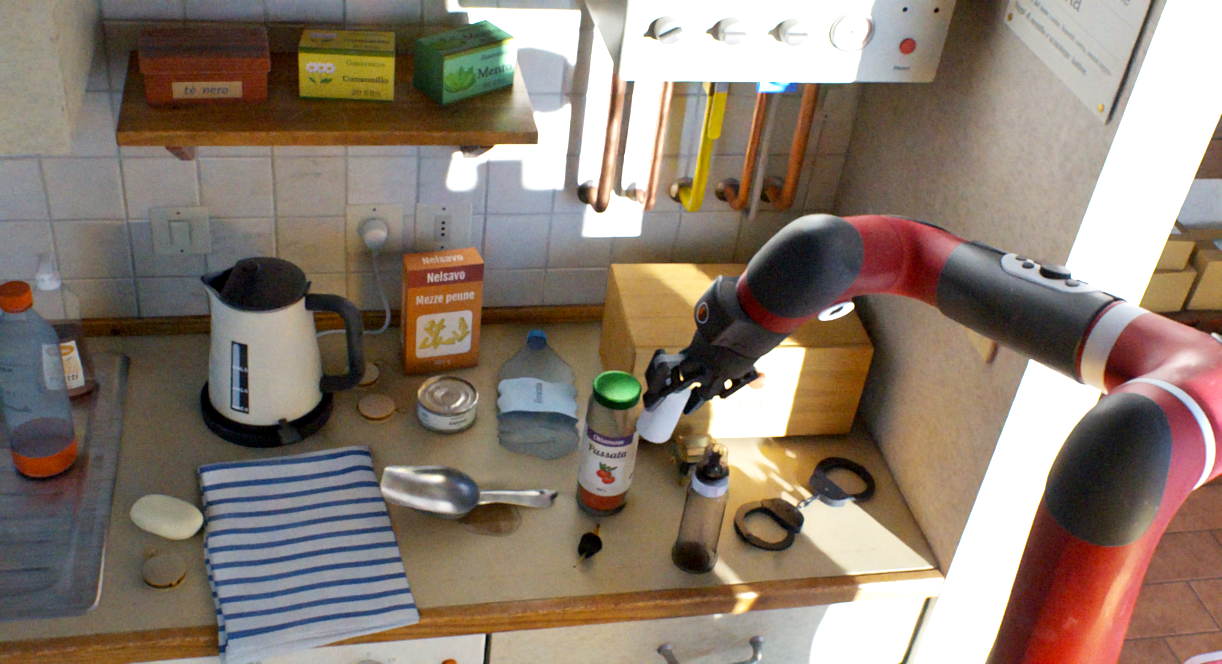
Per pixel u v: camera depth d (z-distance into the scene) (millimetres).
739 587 1725
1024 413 1610
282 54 1767
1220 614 3039
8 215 1839
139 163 1830
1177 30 1312
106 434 1817
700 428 1912
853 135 2030
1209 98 1372
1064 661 1164
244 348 1756
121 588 1614
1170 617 3015
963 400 1718
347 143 1633
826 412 1934
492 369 2023
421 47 1691
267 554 1674
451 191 1955
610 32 1594
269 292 1745
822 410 1930
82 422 1839
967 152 1686
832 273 1357
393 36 1688
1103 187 1417
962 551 1750
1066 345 1277
